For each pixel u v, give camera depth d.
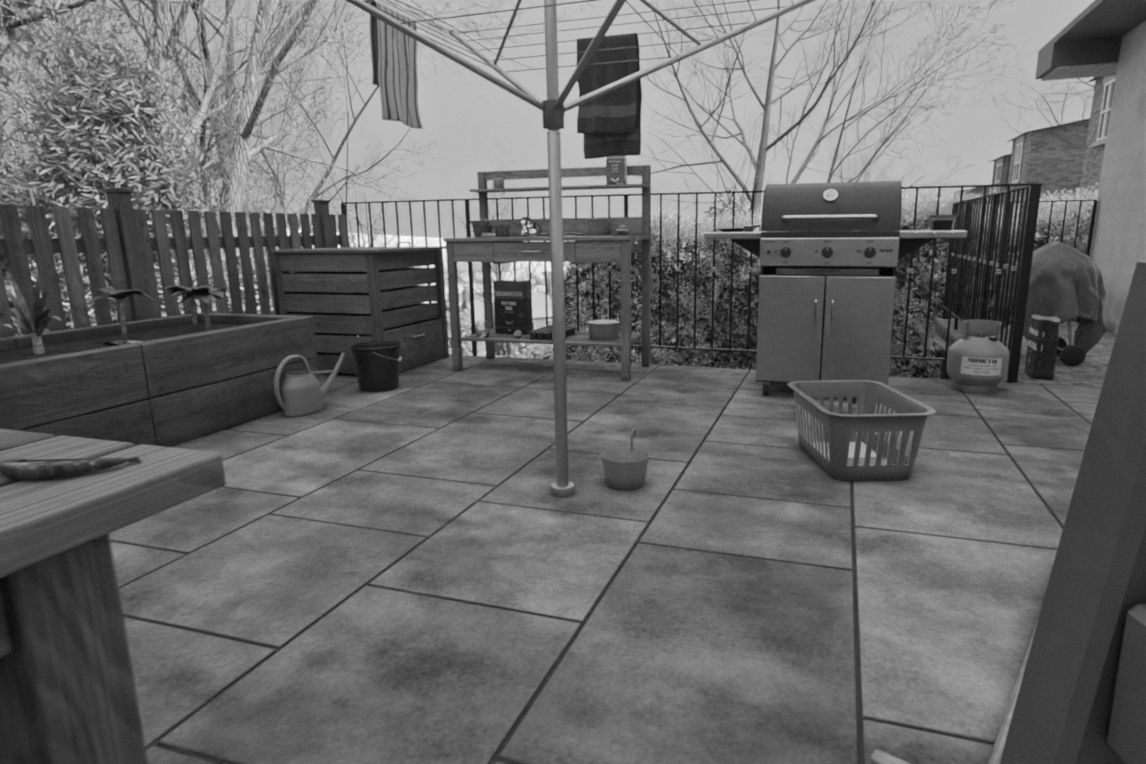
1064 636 0.247
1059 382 4.041
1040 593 1.723
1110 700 0.235
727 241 9.079
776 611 1.656
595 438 3.059
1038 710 0.257
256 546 2.035
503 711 1.322
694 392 3.902
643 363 4.643
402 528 2.151
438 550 1.998
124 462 0.475
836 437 2.458
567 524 2.166
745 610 1.663
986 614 1.632
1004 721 1.217
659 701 1.344
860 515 2.204
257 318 3.807
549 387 4.068
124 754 0.493
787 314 3.601
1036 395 3.737
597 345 4.249
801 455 2.797
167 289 3.559
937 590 1.743
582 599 1.723
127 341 3.140
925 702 1.333
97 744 0.474
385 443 3.022
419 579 1.831
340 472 2.661
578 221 4.577
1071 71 6.342
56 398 2.553
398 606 1.699
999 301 4.664
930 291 4.074
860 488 2.432
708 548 1.990
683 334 9.365
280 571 1.882
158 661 1.493
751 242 3.823
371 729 1.278
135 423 2.844
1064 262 4.387
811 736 1.246
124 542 2.084
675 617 1.637
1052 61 6.245
